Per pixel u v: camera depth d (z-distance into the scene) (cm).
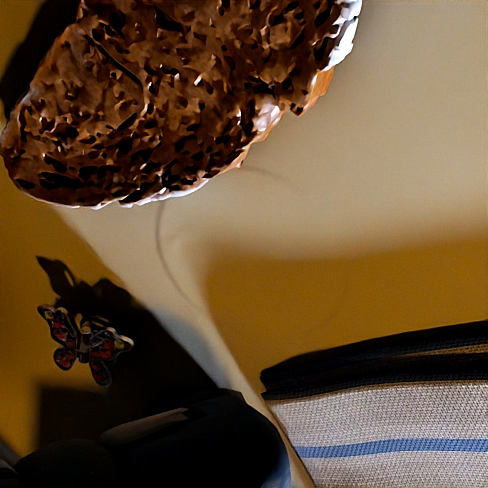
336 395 27.5
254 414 7.2
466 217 22.9
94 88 23.8
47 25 24.8
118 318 31.2
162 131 23.8
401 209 23.5
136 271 29.4
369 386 26.8
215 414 7.1
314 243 25.5
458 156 21.9
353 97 22.2
